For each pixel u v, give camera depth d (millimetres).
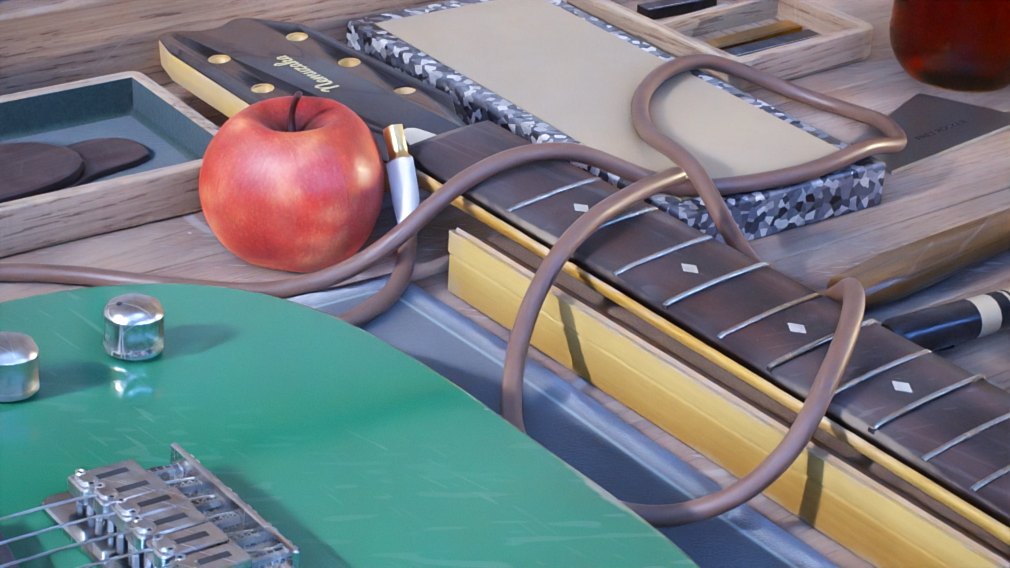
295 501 631
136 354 697
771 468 699
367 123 933
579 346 801
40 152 939
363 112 942
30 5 993
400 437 669
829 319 761
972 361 828
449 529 623
